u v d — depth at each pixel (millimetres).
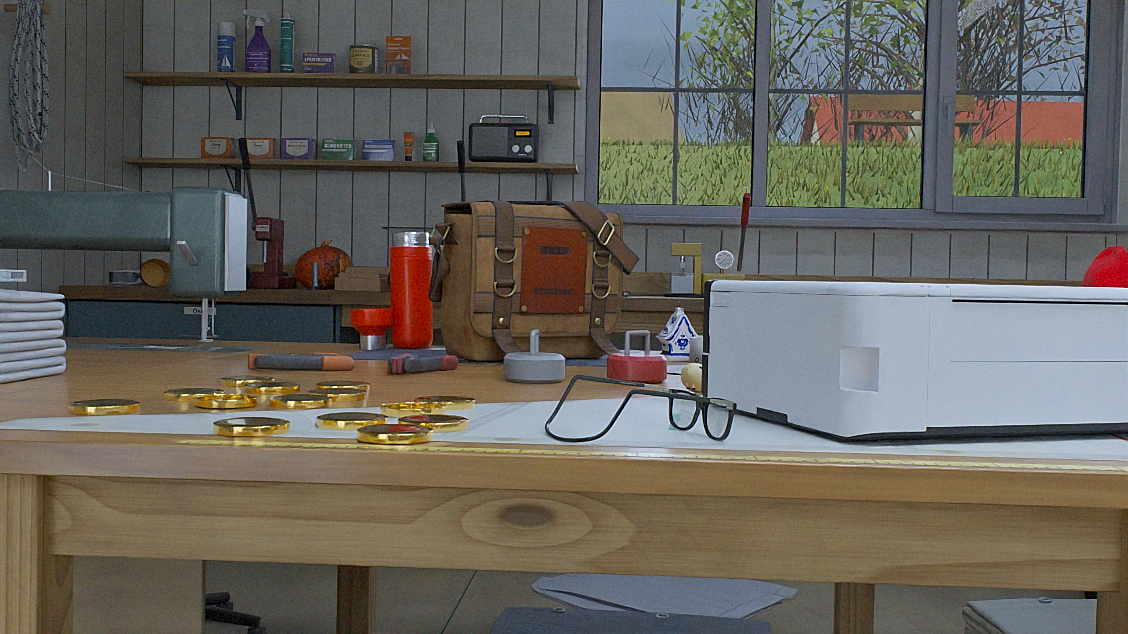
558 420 1169
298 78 4125
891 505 997
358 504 1025
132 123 4283
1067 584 990
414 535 1022
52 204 2153
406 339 2262
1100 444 1069
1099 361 1128
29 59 3352
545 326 2013
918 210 4243
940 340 1035
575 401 1357
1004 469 912
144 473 953
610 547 1012
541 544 1016
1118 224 4081
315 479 945
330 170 4324
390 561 1024
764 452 977
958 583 995
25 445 959
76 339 2408
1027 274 4183
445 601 3270
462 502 1019
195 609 1608
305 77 4117
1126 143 4148
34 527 1023
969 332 1049
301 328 3715
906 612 3253
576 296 2047
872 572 999
